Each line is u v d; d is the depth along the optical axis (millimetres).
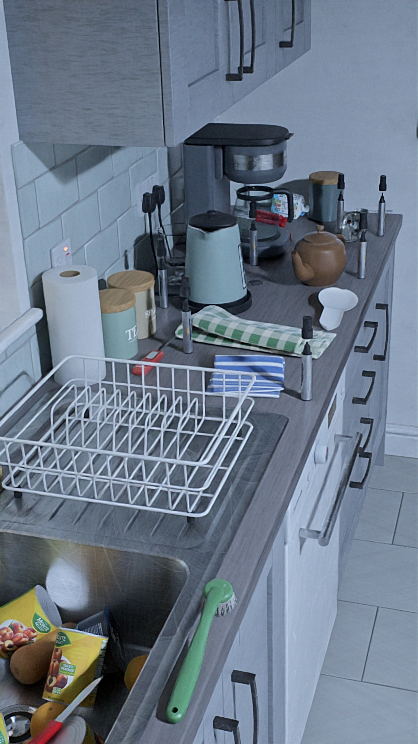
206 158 2594
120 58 1757
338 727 2352
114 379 1864
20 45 1803
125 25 1729
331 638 2634
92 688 1302
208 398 1954
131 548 1506
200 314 2217
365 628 2665
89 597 1563
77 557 1539
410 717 2372
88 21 1745
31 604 1519
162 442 1695
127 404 1938
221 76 2036
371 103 2983
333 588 2445
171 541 1530
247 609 1521
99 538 1533
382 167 3057
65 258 2097
